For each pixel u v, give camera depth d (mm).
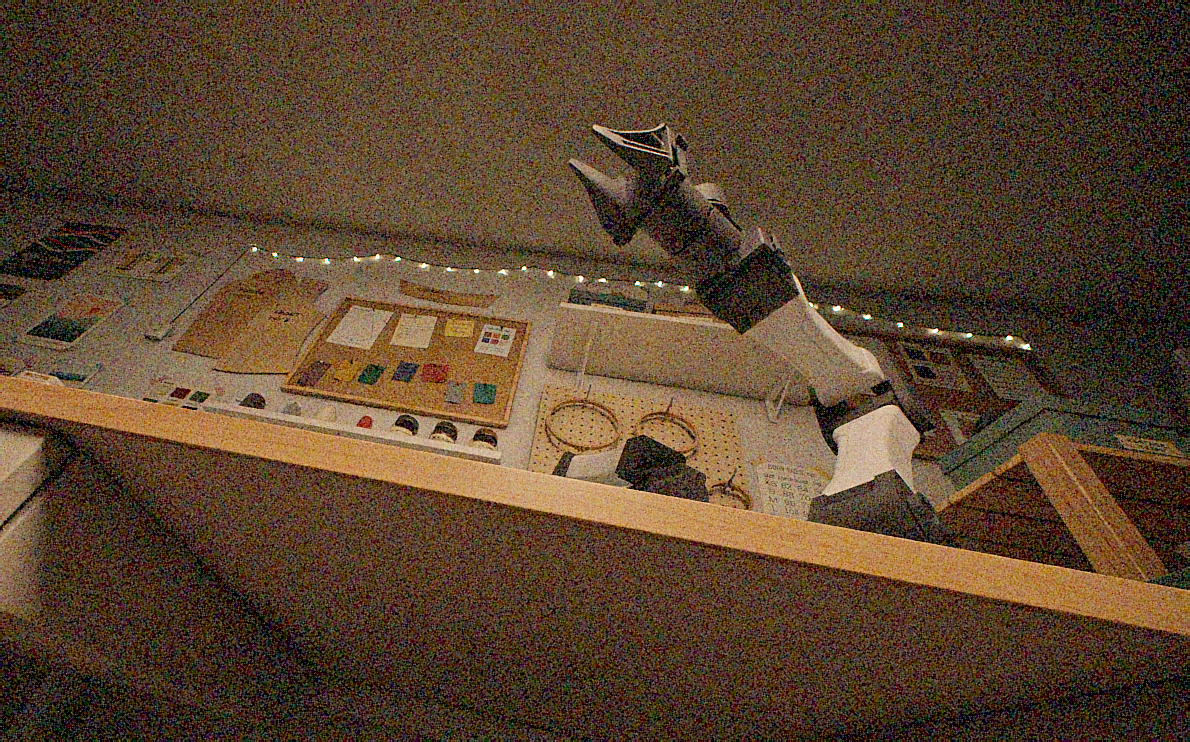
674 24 1176
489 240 1728
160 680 398
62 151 1832
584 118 1371
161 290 1558
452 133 1479
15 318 1458
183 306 1501
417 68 1367
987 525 831
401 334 1391
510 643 394
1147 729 215
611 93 1312
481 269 1649
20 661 740
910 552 206
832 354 531
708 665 330
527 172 1519
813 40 1144
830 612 233
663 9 1160
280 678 611
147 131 1694
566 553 246
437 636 428
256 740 753
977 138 1217
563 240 1667
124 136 1728
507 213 1636
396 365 1305
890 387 545
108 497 302
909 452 483
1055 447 669
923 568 202
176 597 384
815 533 212
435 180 1603
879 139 1261
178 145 1709
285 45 1395
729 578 229
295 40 1379
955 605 204
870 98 1202
